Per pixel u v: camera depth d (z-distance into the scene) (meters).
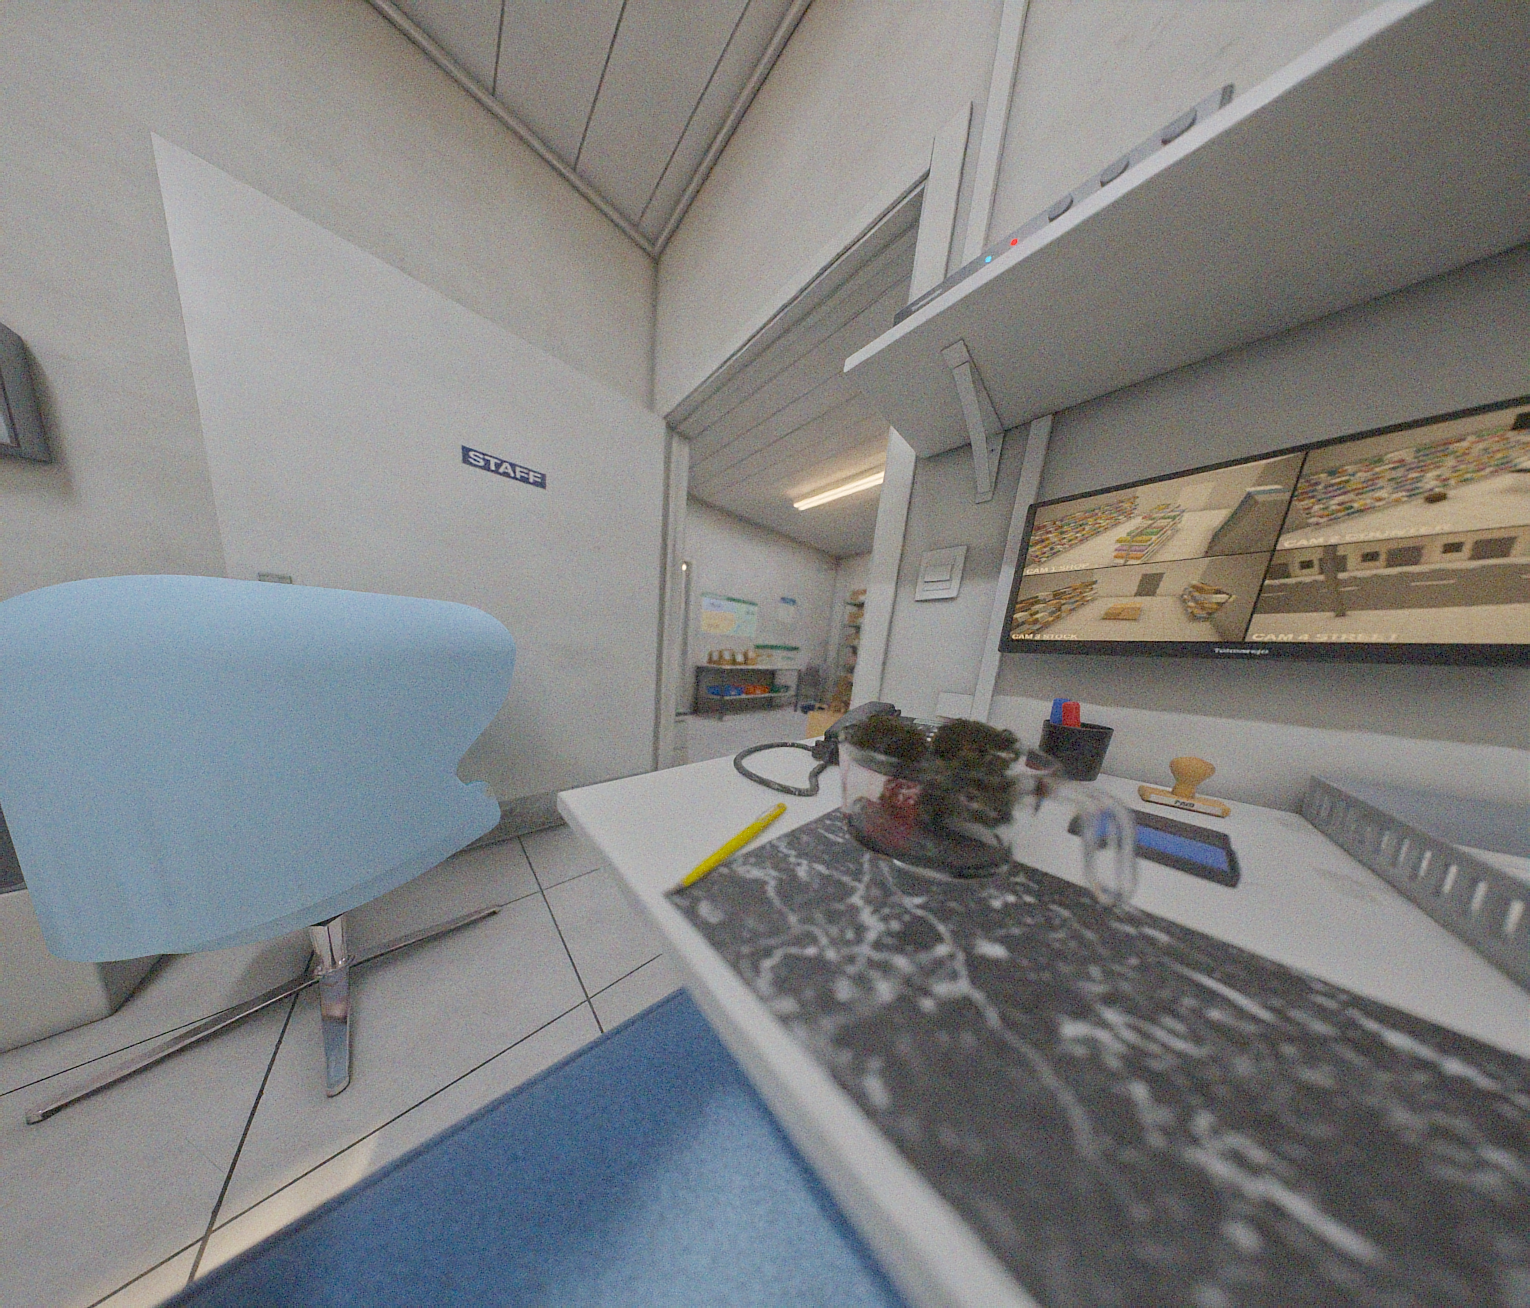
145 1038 0.572
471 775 1.091
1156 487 0.396
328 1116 0.492
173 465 0.741
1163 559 0.395
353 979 0.688
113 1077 0.507
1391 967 0.176
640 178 1.081
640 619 1.371
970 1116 0.108
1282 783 0.388
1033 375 0.445
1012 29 0.508
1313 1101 0.117
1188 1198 0.094
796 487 3.012
